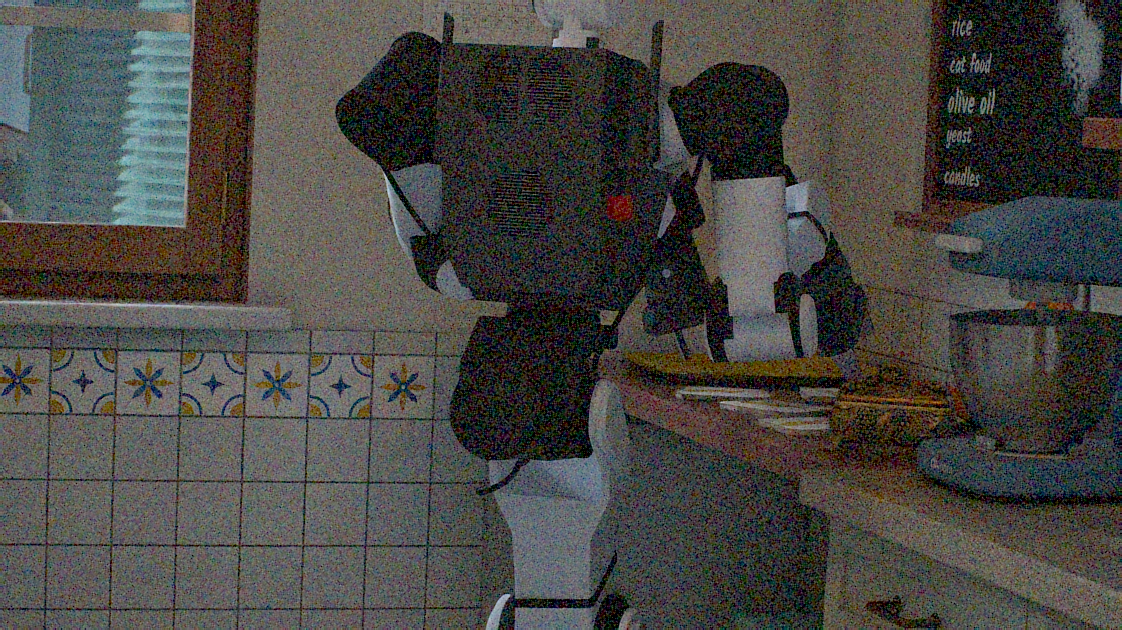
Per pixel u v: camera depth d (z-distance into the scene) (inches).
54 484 150.71
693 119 119.14
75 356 150.37
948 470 108.34
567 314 122.09
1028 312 113.44
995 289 140.87
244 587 154.74
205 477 153.40
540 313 122.03
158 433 152.30
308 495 155.41
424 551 157.91
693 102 119.04
